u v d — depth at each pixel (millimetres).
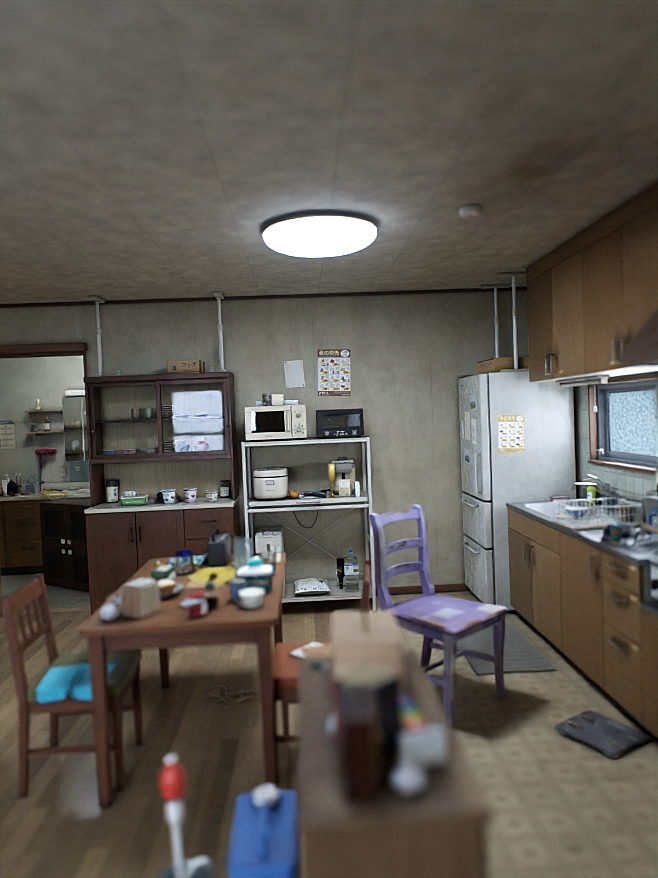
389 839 1182
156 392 4742
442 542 5166
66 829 2333
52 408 6797
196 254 3699
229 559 3411
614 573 2939
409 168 2521
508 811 2334
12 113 1950
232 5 1482
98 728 2443
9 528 6306
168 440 5038
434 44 1674
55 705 2541
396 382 5110
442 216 3163
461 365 5126
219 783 2588
